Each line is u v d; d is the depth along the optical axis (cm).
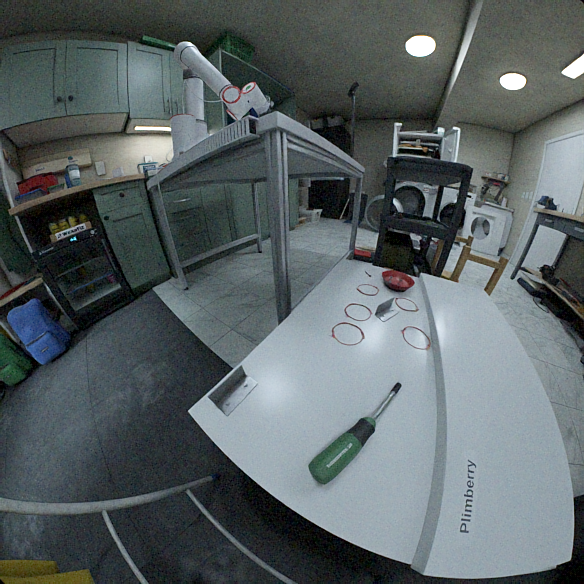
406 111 194.8
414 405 18.3
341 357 27.7
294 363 27.3
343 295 44.1
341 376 24.5
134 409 42.3
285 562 11.8
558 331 43.4
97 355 59.6
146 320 86.5
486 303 32.1
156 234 107.1
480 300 33.6
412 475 10.8
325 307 40.1
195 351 69.4
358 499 10.0
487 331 24.1
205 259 154.1
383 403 18.6
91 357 57.7
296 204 240.8
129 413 40.5
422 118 201.2
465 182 48.9
